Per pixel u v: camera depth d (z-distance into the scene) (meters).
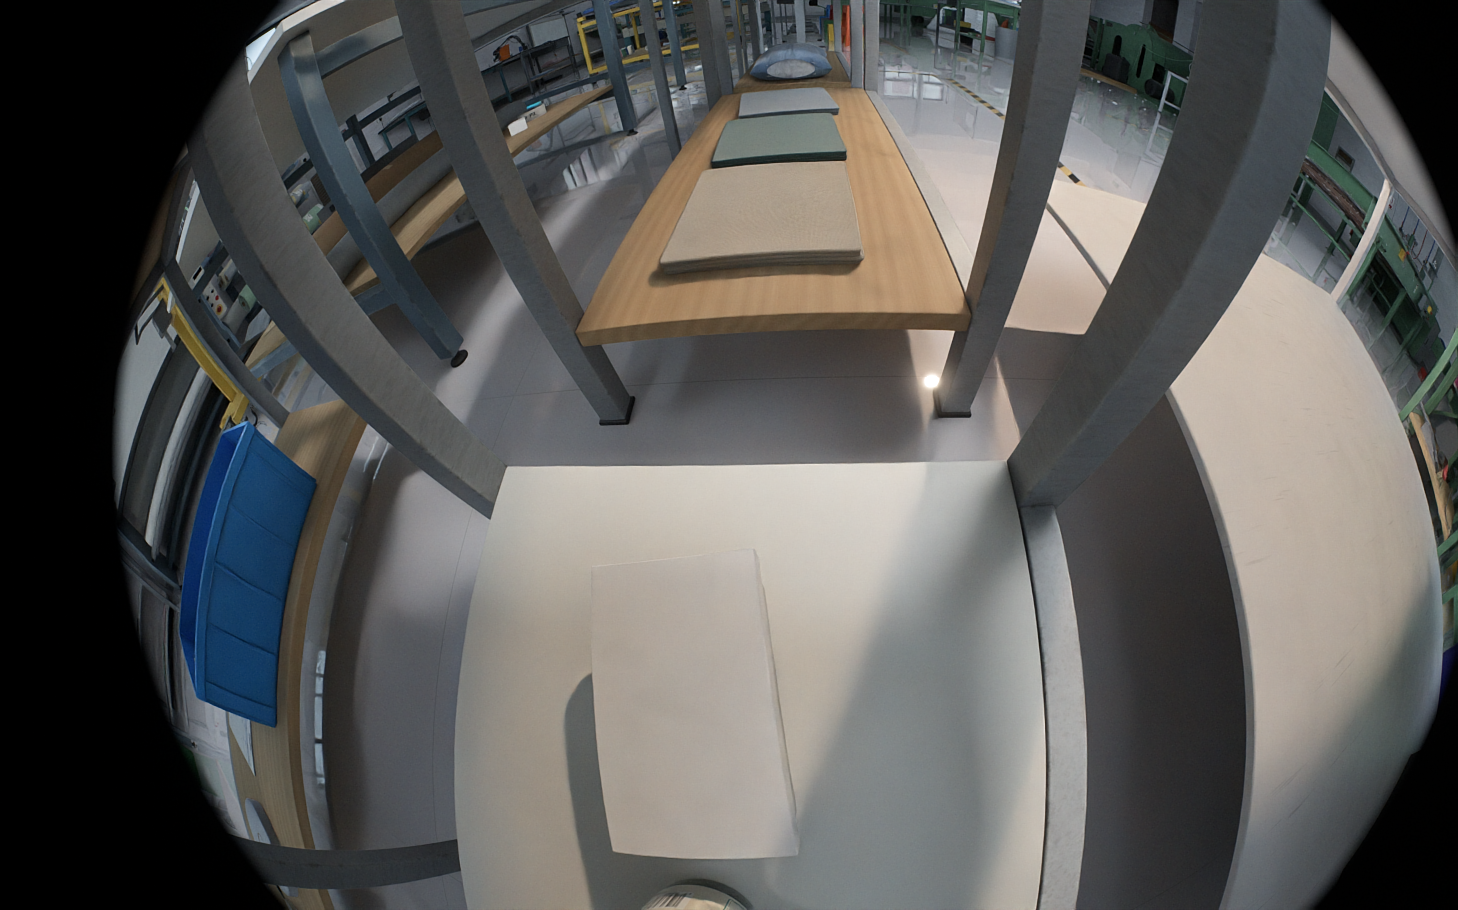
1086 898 0.216
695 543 0.282
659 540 0.284
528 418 0.607
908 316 0.420
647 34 0.698
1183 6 2.653
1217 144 0.068
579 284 0.788
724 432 0.570
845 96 0.924
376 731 0.327
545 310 0.400
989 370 0.604
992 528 0.275
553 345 0.447
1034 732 0.202
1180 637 0.373
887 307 0.421
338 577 0.458
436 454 0.239
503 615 0.255
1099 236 0.429
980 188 0.937
